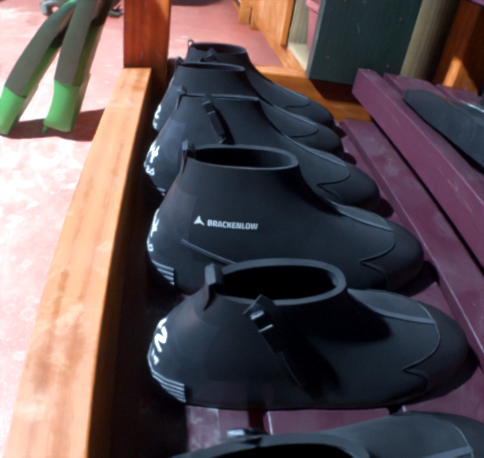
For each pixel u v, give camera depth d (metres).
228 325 0.224
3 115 0.656
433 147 0.455
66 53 0.574
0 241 0.501
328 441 0.154
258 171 0.299
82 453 0.189
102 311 0.264
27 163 0.646
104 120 0.468
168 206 0.322
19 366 0.373
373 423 0.226
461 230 0.403
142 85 0.564
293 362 0.246
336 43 0.630
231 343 0.232
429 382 0.287
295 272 0.243
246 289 0.270
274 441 0.152
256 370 0.250
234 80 0.479
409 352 0.273
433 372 0.284
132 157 0.420
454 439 0.225
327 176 0.442
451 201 0.422
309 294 0.302
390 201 0.557
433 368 0.282
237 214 0.313
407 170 0.609
